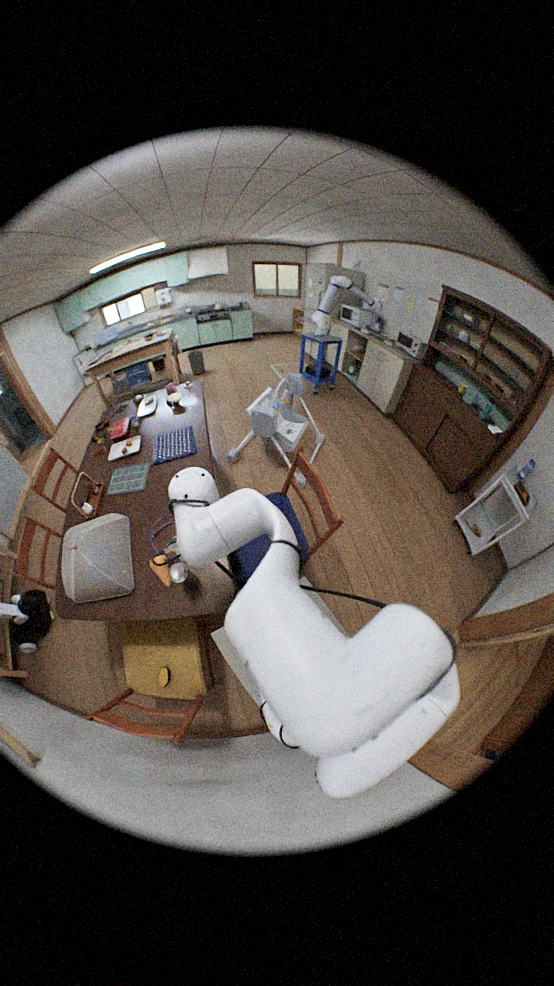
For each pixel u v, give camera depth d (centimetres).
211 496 30.9
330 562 139.5
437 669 6.9
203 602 62.7
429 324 136.1
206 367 327.2
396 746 5.1
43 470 102.1
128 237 86.4
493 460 117.4
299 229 139.4
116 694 81.5
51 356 227.9
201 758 43.8
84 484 94.0
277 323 421.7
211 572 68.5
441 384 133.7
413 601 114.1
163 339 213.6
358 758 5.7
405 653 8.5
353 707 6.9
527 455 72.1
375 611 115.6
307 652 11.1
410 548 138.0
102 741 37.0
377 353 192.9
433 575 121.9
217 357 353.7
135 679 62.2
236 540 27.1
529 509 63.1
